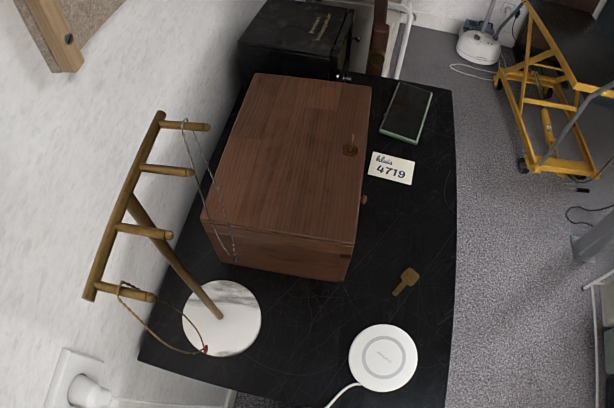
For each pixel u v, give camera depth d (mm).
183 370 464
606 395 1064
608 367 1111
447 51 2273
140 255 482
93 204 361
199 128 249
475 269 1496
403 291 525
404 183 622
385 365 462
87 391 325
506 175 1752
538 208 1651
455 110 1981
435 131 685
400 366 460
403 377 452
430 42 2319
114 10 305
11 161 239
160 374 590
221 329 482
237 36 691
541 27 1459
